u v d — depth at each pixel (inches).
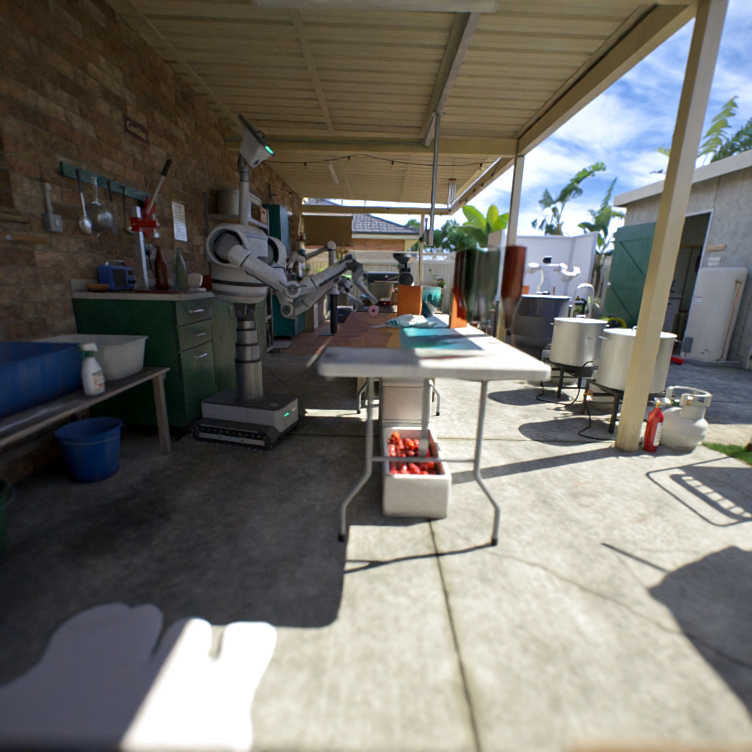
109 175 98.39
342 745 34.27
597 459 90.86
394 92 135.82
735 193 200.90
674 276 297.01
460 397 135.85
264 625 45.20
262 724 35.72
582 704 38.08
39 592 49.68
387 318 100.66
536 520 67.15
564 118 130.16
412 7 74.71
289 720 36.10
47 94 79.51
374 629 45.63
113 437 76.22
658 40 87.22
